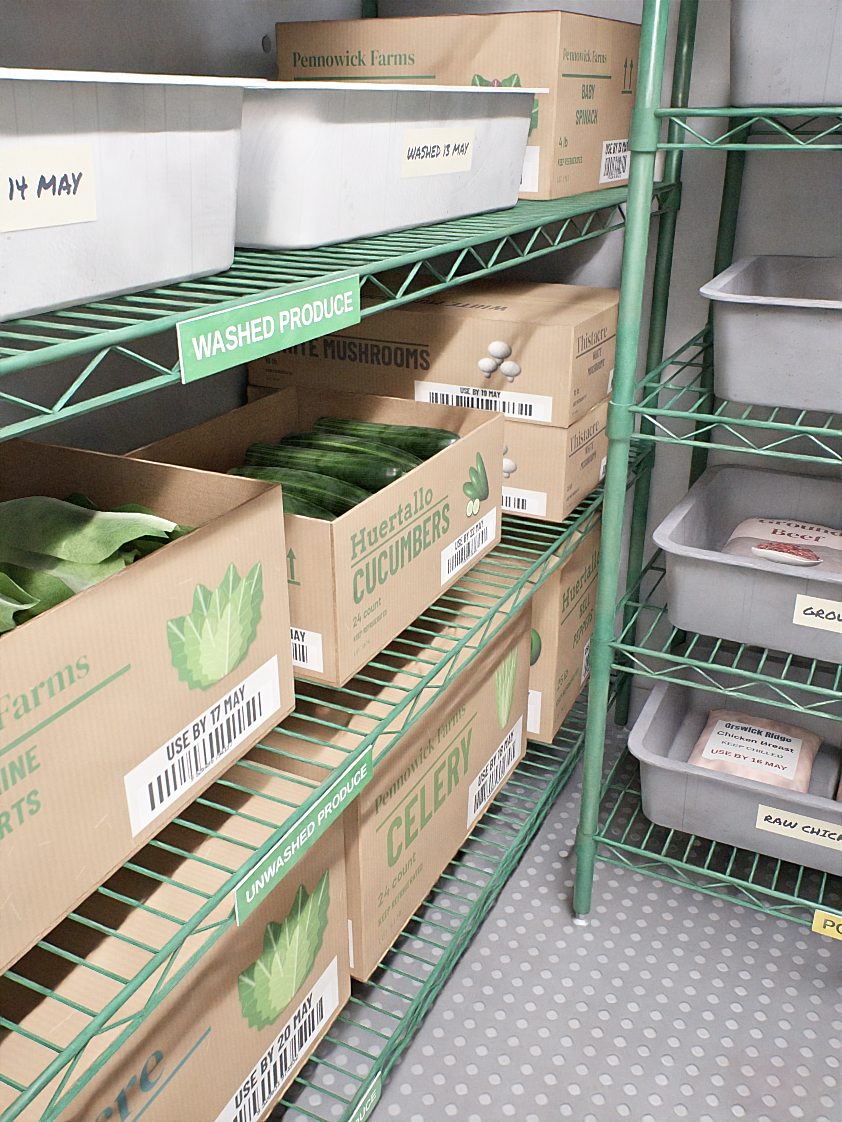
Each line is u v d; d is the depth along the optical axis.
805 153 1.431
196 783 0.810
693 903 1.498
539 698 1.554
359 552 0.951
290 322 0.655
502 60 1.194
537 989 1.353
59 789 0.667
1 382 1.127
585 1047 1.271
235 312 0.602
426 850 1.245
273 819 0.977
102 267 0.592
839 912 1.255
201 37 1.312
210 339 0.585
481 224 0.996
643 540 1.728
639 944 1.425
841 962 1.398
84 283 0.583
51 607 0.681
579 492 1.399
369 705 1.162
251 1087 0.958
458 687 1.244
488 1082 1.226
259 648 0.859
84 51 1.149
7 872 0.638
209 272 0.686
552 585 1.470
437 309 1.344
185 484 0.885
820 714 1.168
